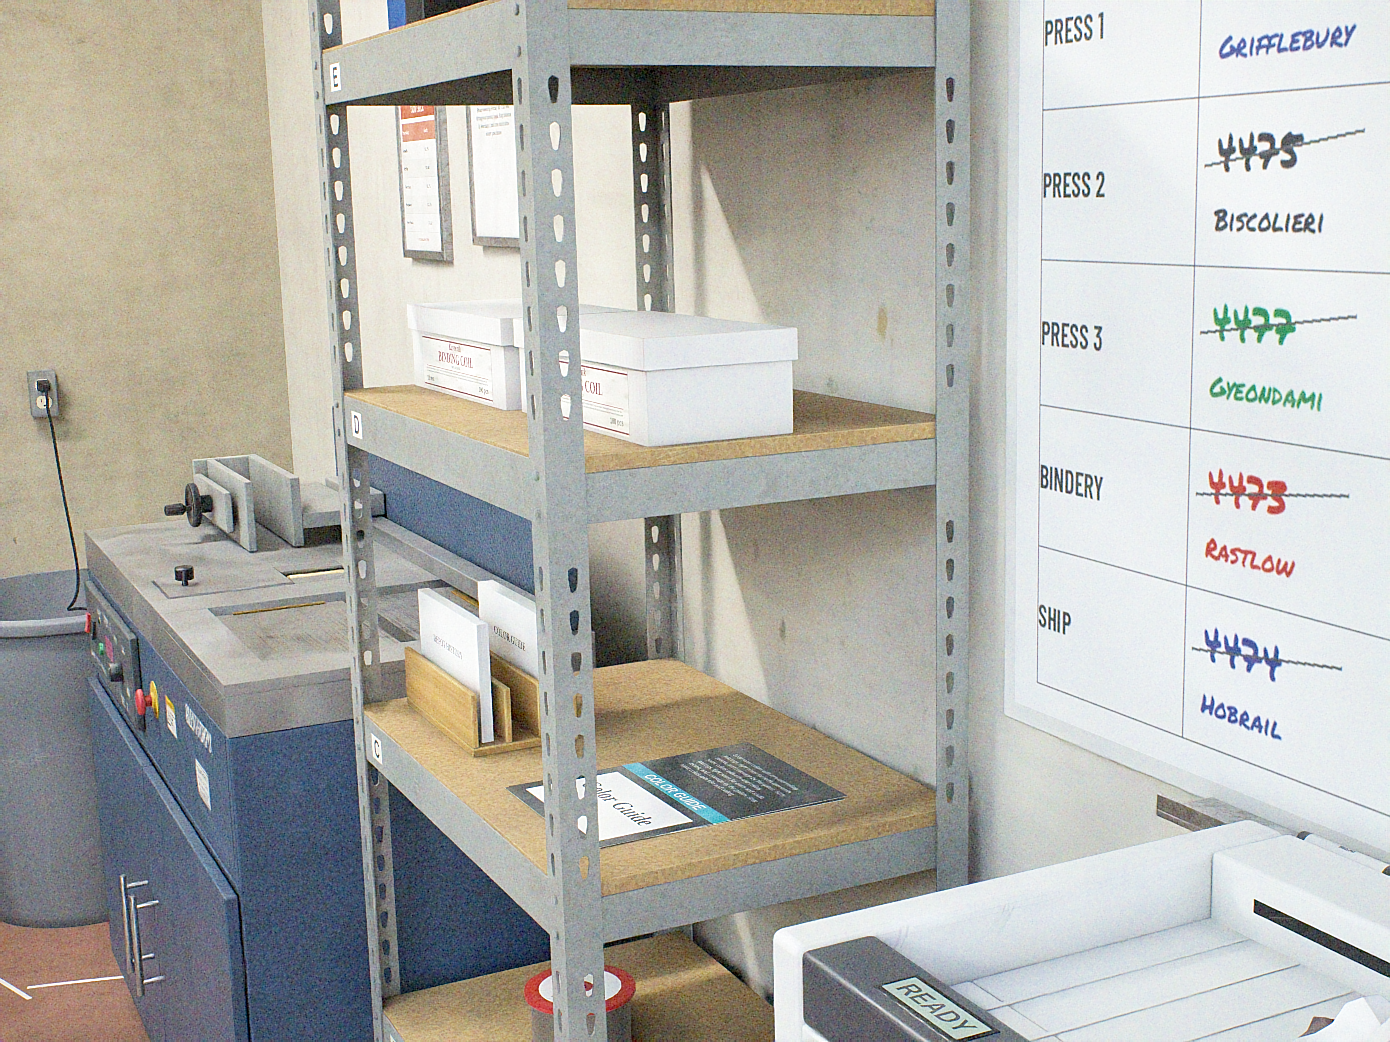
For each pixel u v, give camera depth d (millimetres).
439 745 2078
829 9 1624
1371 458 1333
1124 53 1530
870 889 2102
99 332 4215
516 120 1538
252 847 2298
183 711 2544
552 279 1541
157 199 4227
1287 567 1422
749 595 2302
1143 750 1606
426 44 1739
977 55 1742
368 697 2260
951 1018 1020
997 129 1726
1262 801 1476
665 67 2261
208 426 4363
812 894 1767
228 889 2324
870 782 1911
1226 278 1449
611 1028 2117
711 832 1775
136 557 3070
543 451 1564
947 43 1681
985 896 1194
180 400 4323
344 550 2211
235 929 2307
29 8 4039
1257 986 1163
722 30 1579
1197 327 1486
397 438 1967
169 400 4312
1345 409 1351
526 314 1566
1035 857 1797
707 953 2537
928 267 1857
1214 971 1187
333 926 2364
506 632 2170
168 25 4178
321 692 2307
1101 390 1605
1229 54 1420
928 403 1883
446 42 1686
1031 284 1680
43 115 4087
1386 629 1338
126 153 4180
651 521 2400
